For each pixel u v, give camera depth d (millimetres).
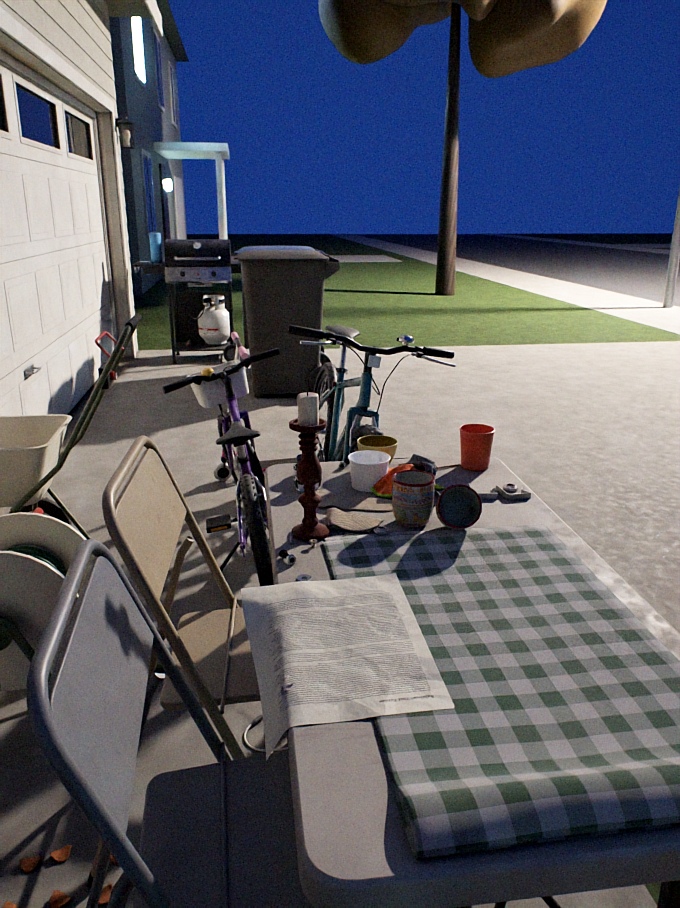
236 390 3052
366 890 690
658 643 1063
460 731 883
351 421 2517
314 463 1372
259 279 5062
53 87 4750
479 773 812
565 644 1062
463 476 1741
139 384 5823
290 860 1057
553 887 722
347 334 3020
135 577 1261
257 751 1886
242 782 1207
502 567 1290
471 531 1431
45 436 2743
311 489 1393
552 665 1013
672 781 771
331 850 724
